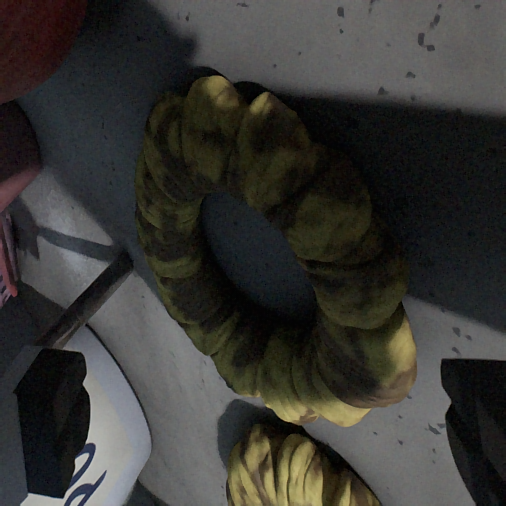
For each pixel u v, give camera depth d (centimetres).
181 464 25.3
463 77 8.3
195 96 12.5
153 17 15.1
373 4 9.3
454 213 9.1
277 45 11.7
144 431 26.6
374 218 10.0
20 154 25.2
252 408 17.5
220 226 15.6
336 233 9.6
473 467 6.3
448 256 9.5
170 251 15.2
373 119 10.1
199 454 22.9
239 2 12.2
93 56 18.7
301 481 13.8
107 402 25.8
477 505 6.3
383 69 9.5
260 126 10.9
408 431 11.7
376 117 10.0
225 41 13.0
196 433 22.3
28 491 7.5
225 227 15.4
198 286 15.2
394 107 9.6
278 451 15.4
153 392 24.9
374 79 9.8
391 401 9.8
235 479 16.7
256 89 12.6
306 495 13.6
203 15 13.4
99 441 24.4
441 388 10.5
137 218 16.3
